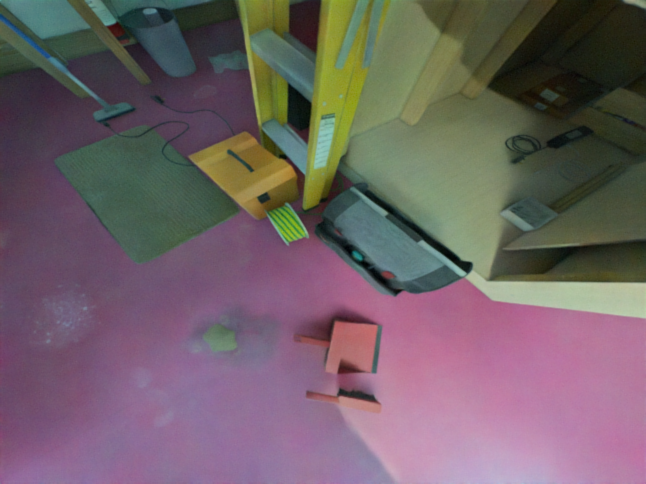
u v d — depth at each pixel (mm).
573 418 655
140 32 1026
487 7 586
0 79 1245
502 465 610
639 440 636
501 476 601
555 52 1177
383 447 622
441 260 514
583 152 975
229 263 831
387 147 972
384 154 955
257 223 901
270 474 596
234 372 690
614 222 573
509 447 626
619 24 999
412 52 705
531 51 1124
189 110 1164
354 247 697
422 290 545
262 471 598
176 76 1270
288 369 695
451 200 864
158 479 589
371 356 711
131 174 982
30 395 659
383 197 871
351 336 732
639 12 944
